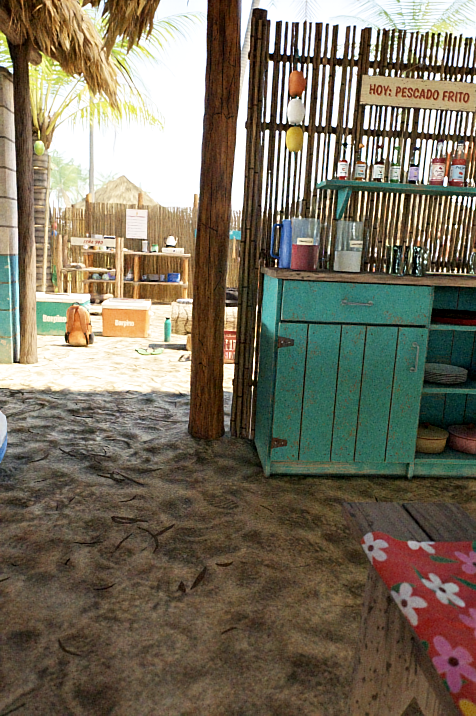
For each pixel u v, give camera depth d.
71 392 3.625
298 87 2.474
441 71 2.585
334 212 2.675
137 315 5.757
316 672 1.331
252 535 1.946
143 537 1.894
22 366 4.283
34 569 1.687
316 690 1.274
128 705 1.209
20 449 2.617
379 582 1.094
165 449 2.695
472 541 1.076
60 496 2.169
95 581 1.643
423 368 2.360
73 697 1.224
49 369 4.227
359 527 1.129
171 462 2.555
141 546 1.840
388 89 2.556
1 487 2.217
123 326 5.772
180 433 2.881
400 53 2.562
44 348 5.018
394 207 2.692
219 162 2.538
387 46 2.550
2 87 3.948
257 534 1.953
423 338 2.333
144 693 1.242
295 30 2.516
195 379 2.777
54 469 2.411
